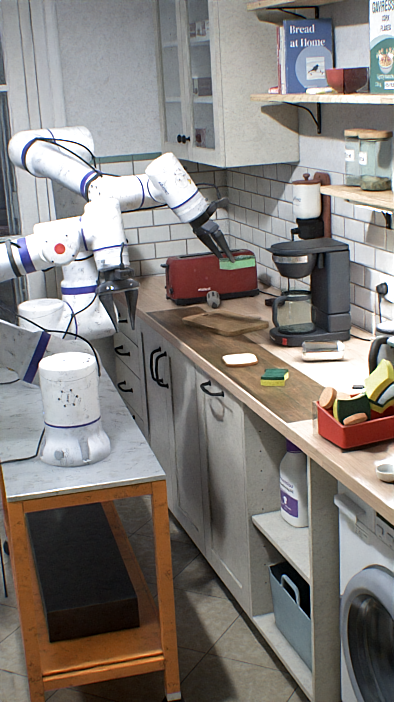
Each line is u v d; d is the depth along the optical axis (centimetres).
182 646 323.7
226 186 462.5
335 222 356.3
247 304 394.0
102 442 278.3
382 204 275.8
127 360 438.9
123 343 441.9
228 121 366.2
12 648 328.3
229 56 360.1
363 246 338.1
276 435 302.2
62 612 288.2
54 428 274.3
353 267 347.5
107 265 279.3
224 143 368.1
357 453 237.1
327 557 261.1
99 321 352.9
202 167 456.5
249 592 315.5
